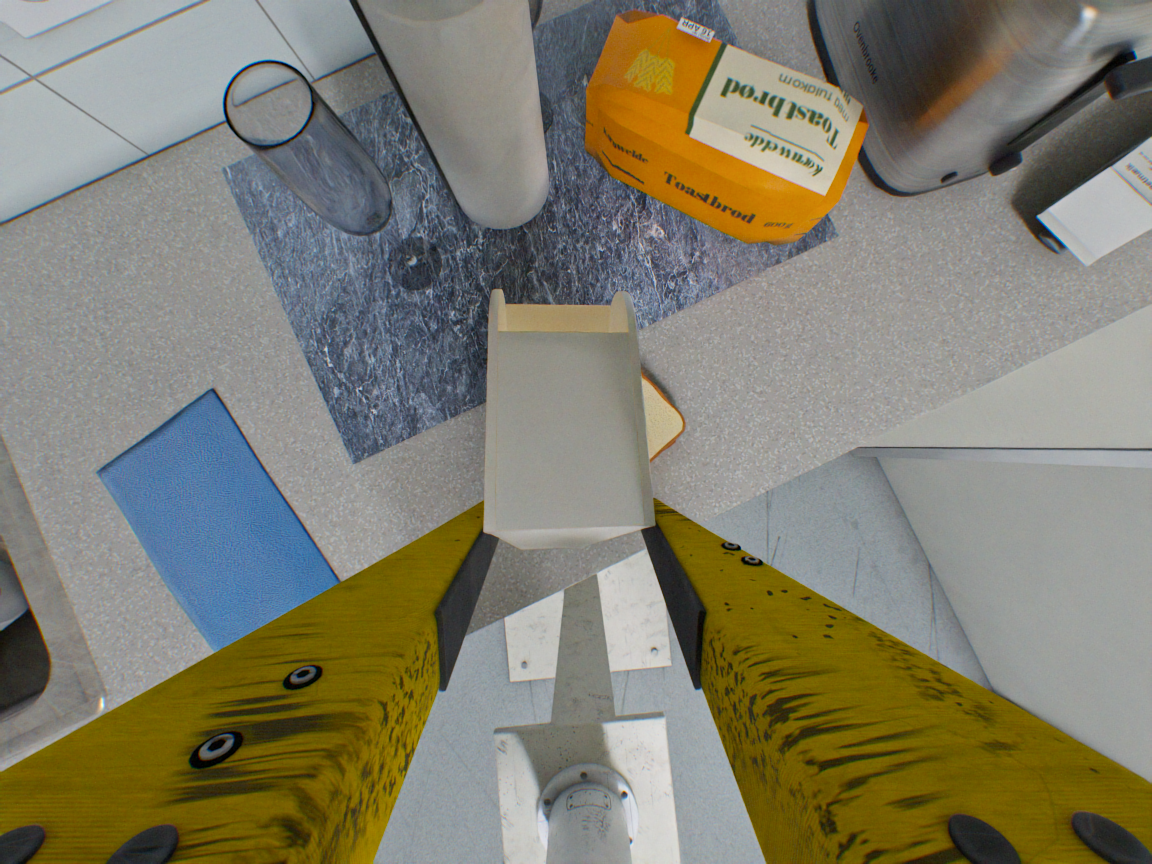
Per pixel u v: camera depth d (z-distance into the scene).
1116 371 0.633
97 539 0.444
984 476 1.004
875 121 0.424
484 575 0.104
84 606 0.441
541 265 0.455
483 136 0.319
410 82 0.279
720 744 1.316
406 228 0.457
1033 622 1.058
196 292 0.457
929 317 0.456
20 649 0.605
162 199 0.461
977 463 1.007
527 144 0.353
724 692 0.061
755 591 0.075
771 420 0.451
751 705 0.053
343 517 0.446
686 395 0.452
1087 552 0.855
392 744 0.053
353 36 0.444
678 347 0.455
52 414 0.450
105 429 0.450
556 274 0.455
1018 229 0.461
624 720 0.531
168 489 0.443
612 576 1.327
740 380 0.453
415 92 0.286
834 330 0.456
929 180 0.426
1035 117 0.355
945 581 1.302
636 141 0.376
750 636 0.062
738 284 0.458
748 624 0.065
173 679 0.053
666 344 0.455
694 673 0.073
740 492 0.447
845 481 1.354
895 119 0.404
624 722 0.530
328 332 0.451
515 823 0.524
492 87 0.282
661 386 0.453
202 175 0.463
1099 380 0.658
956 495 1.110
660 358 0.454
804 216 0.385
